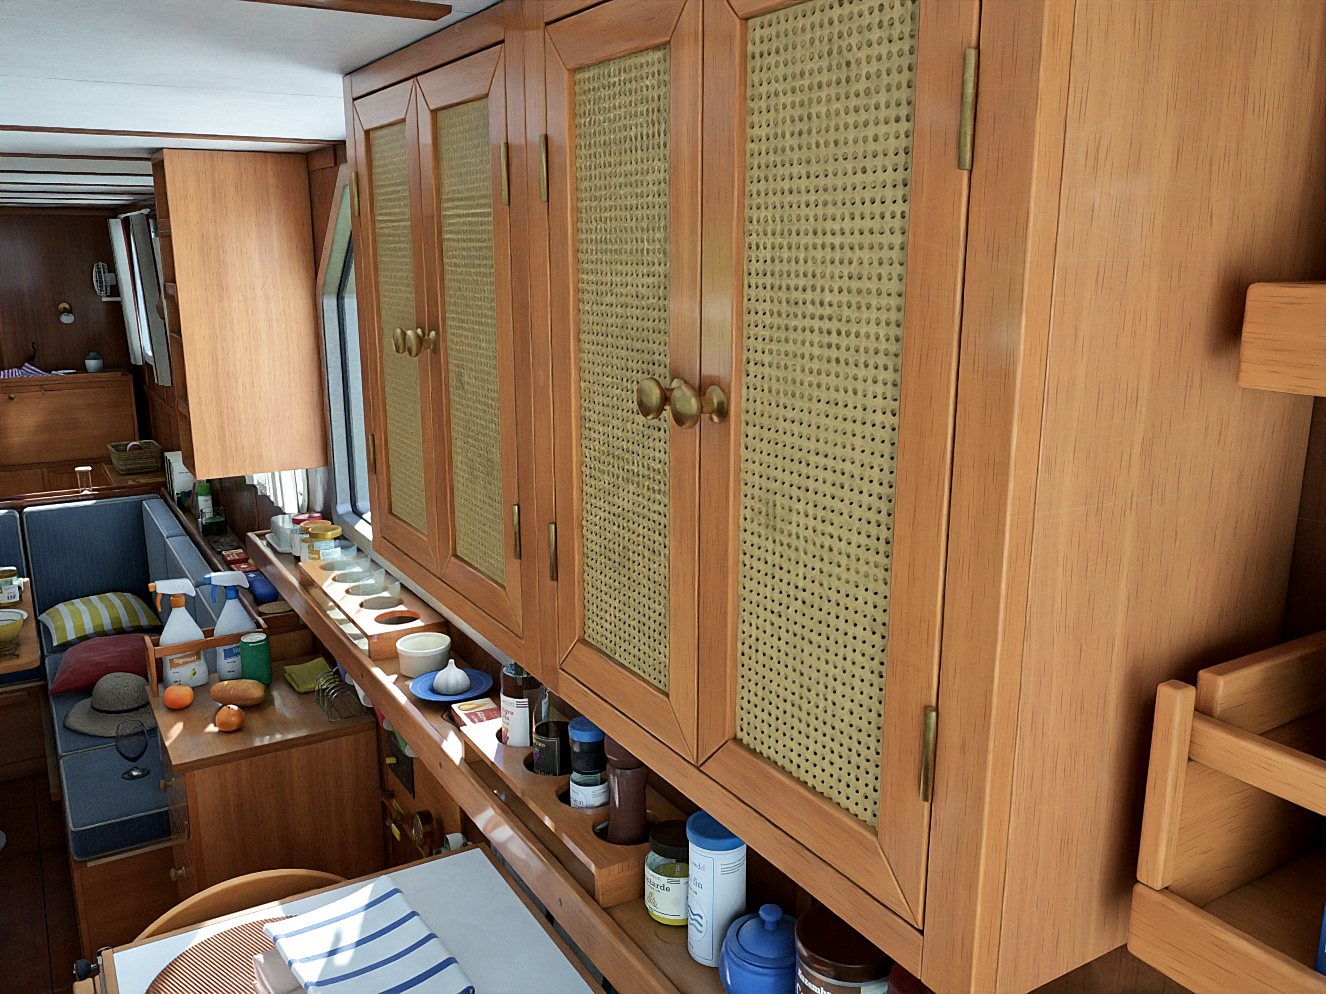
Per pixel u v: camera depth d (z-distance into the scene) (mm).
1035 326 473
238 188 2290
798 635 646
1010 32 456
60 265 5734
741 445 673
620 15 721
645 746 816
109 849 2718
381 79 1149
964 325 497
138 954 1449
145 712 3262
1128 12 464
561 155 817
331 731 2372
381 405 1294
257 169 2301
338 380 2434
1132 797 585
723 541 691
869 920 610
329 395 2431
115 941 2766
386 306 1249
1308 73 538
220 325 2324
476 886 1601
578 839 1210
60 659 3755
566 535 890
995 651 505
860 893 614
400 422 1260
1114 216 485
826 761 637
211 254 2288
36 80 1305
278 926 1362
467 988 1285
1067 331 484
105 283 5598
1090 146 468
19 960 2856
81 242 5762
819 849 642
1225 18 498
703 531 710
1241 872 582
